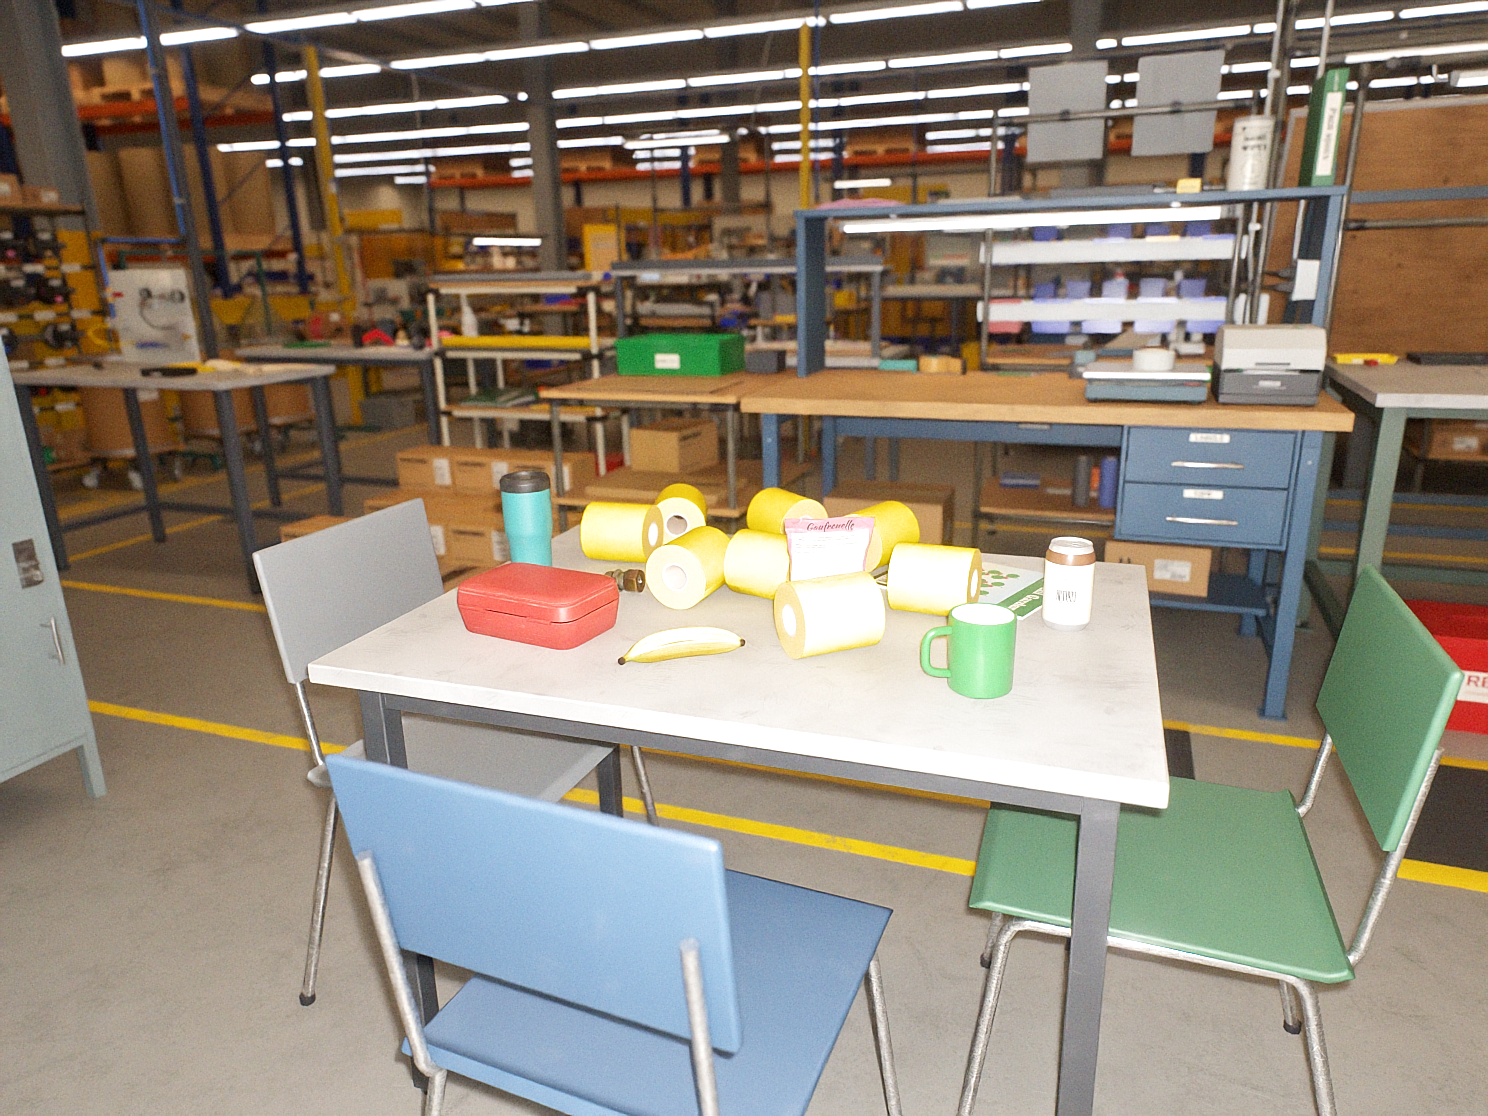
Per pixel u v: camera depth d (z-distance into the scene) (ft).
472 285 14.829
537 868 2.782
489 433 17.623
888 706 3.813
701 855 2.497
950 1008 5.612
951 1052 5.306
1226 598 10.122
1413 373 8.972
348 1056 5.381
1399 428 7.962
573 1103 3.234
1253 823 4.751
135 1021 5.679
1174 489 8.690
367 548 5.822
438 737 5.786
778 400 9.608
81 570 14.268
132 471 19.198
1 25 19.592
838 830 7.365
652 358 11.742
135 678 10.439
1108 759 3.381
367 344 17.268
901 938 6.191
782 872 6.878
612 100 34.826
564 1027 3.578
